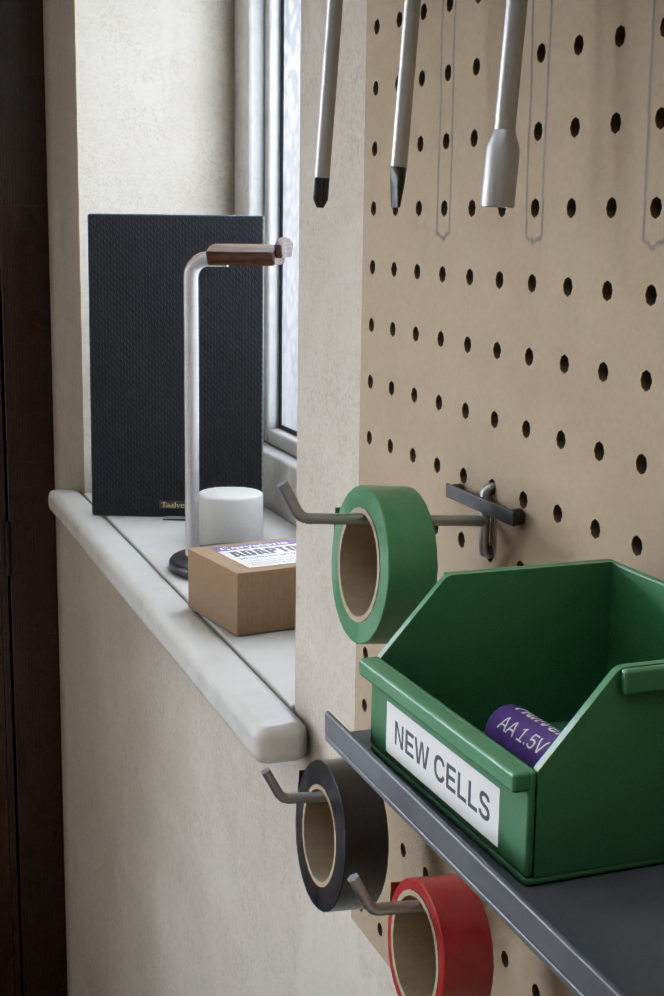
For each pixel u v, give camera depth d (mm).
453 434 569
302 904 868
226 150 1487
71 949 1775
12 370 1655
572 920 314
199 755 1094
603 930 309
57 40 1514
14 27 1585
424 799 378
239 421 1367
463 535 571
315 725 825
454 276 560
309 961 861
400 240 609
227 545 1069
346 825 573
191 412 1167
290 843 884
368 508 518
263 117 1437
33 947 1799
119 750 1402
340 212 741
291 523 1370
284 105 1419
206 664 938
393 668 396
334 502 774
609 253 451
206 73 1466
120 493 1385
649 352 432
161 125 1461
